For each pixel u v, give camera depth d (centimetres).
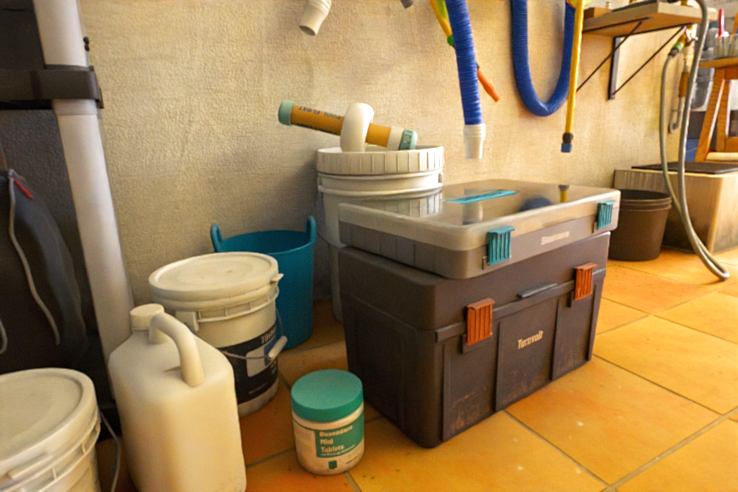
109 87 105.2
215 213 122.7
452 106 152.0
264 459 75.6
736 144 216.6
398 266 75.6
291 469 73.0
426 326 69.4
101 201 73.1
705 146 219.4
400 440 78.8
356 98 135.2
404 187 109.5
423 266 72.2
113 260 75.8
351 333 88.7
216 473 62.9
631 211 164.2
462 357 75.1
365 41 132.7
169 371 59.8
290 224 133.5
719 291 139.0
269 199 128.8
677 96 211.3
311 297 116.0
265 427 83.3
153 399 56.3
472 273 68.1
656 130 208.9
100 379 87.9
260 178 126.4
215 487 63.1
